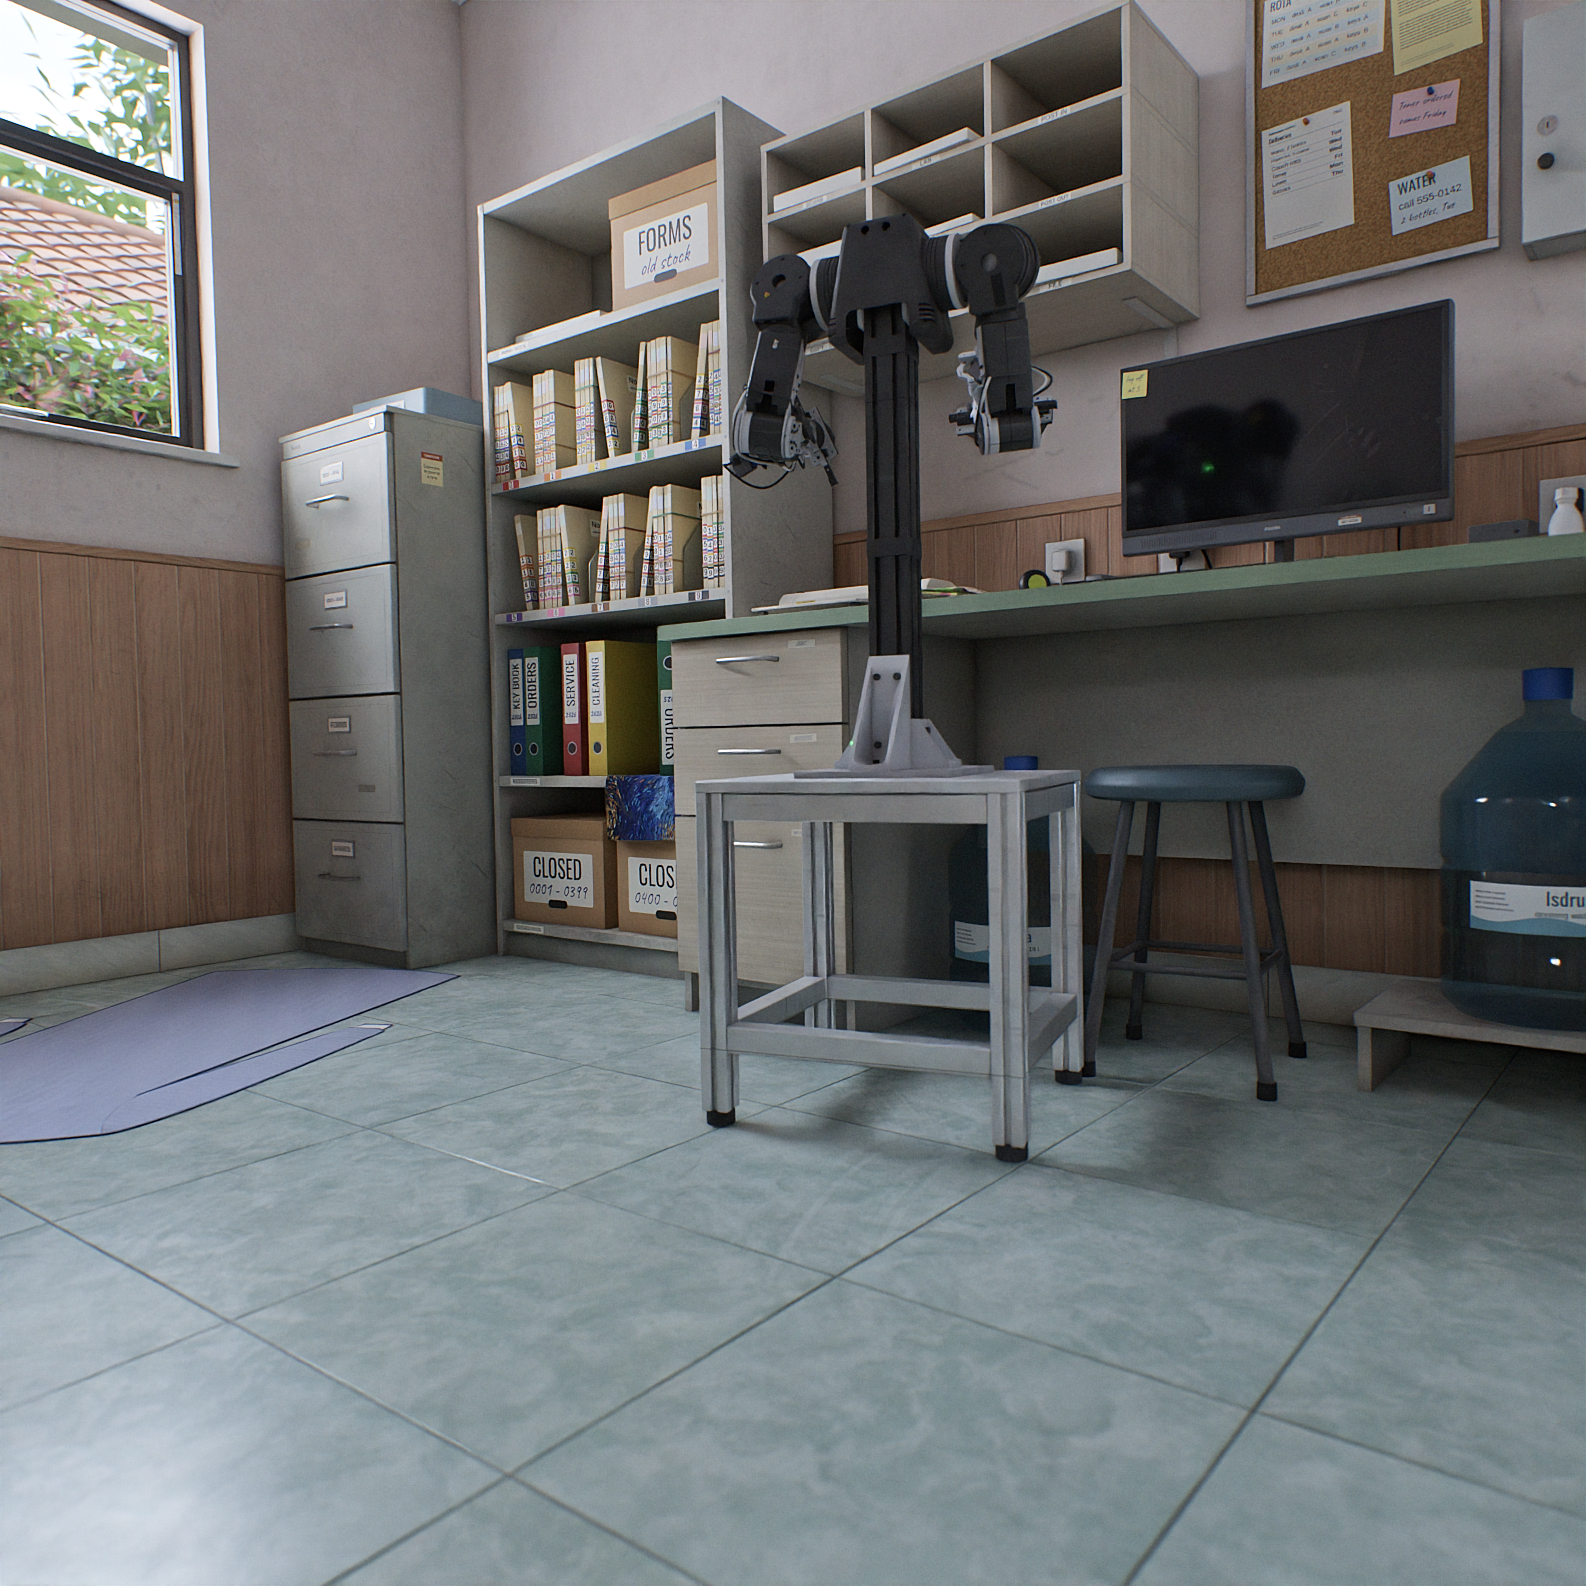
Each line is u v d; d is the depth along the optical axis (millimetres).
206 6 3019
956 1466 885
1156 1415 946
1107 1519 823
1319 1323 1091
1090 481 2445
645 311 2673
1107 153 2245
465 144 3613
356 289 3340
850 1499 849
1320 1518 821
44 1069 2022
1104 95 2061
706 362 2591
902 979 1963
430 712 2932
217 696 3035
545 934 2955
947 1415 951
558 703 3019
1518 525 1698
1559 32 1863
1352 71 2112
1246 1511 829
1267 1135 1595
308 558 3061
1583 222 1851
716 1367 1030
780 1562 785
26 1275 1241
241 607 3082
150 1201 1436
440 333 3553
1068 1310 1120
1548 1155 1506
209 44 3024
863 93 2745
